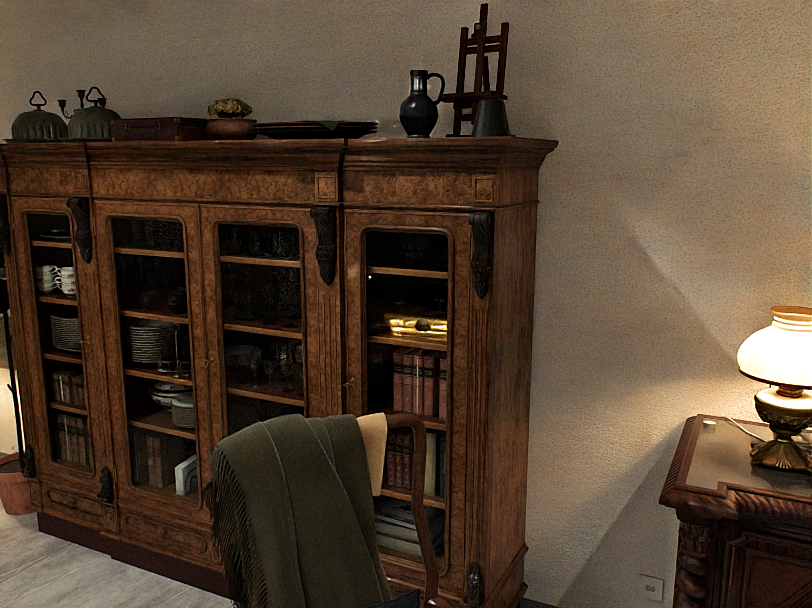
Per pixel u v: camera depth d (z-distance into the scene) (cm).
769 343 192.6
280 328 272.4
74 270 307.5
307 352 258.9
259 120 306.7
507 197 226.9
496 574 253.3
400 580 259.5
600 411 262.2
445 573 249.9
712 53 225.4
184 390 320.7
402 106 235.4
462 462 240.1
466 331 230.9
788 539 189.6
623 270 249.6
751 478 194.4
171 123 271.6
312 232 248.8
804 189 220.8
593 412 263.5
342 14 280.3
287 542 166.0
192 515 301.0
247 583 166.5
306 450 168.6
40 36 356.5
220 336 275.9
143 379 331.6
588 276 255.4
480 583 242.3
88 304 304.6
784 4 214.6
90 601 299.0
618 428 260.3
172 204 275.0
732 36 222.1
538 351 268.8
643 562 265.1
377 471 180.4
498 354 233.1
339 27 281.9
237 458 162.3
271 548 164.9
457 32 261.0
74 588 308.0
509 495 258.7
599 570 273.5
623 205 245.7
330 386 255.2
